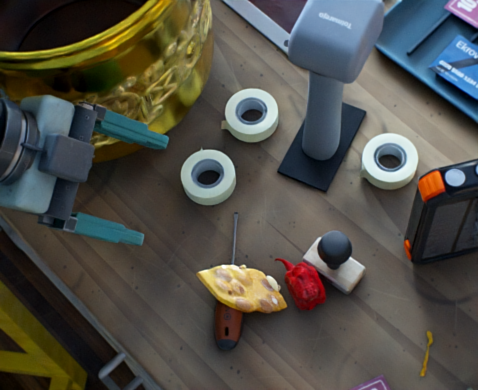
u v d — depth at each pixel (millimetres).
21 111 756
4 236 2013
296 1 1058
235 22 1057
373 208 950
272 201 962
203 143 996
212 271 897
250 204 962
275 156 983
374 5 822
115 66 800
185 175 960
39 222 793
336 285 906
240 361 895
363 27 815
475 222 840
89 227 795
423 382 873
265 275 929
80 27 1039
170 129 944
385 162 970
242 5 1061
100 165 994
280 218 953
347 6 825
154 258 945
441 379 873
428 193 776
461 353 882
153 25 790
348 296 914
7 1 1040
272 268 932
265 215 956
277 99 1011
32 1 1049
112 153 925
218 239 949
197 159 967
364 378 879
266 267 932
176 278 935
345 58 811
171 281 934
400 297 909
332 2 828
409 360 883
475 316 896
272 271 930
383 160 972
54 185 765
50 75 781
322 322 905
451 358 881
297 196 962
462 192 772
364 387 875
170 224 960
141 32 783
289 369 888
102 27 1037
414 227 852
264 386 883
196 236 952
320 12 825
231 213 960
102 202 976
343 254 855
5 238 2011
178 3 810
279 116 1002
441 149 972
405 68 998
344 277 901
